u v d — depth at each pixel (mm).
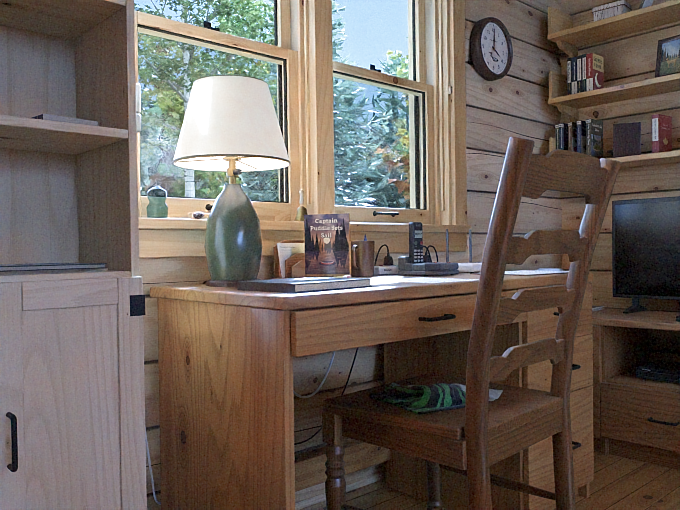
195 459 1548
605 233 3068
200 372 1523
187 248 1775
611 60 3003
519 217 2942
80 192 1565
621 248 2811
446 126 2588
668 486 2230
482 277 1246
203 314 1507
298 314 1279
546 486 1920
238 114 1552
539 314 1893
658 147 2724
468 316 1658
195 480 1550
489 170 2783
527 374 1853
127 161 1367
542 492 1597
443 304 1589
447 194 2591
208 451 1503
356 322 1388
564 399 1549
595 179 1418
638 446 2495
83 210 1553
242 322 1387
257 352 1348
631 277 2781
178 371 1602
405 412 1427
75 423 1272
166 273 1758
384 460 2225
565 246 1396
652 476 2329
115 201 1416
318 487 2130
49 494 1238
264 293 1338
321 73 2110
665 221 2673
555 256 3160
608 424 2530
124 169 1378
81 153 1555
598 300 3082
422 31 2627
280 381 1291
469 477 1290
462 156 2613
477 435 1274
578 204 3145
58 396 1250
